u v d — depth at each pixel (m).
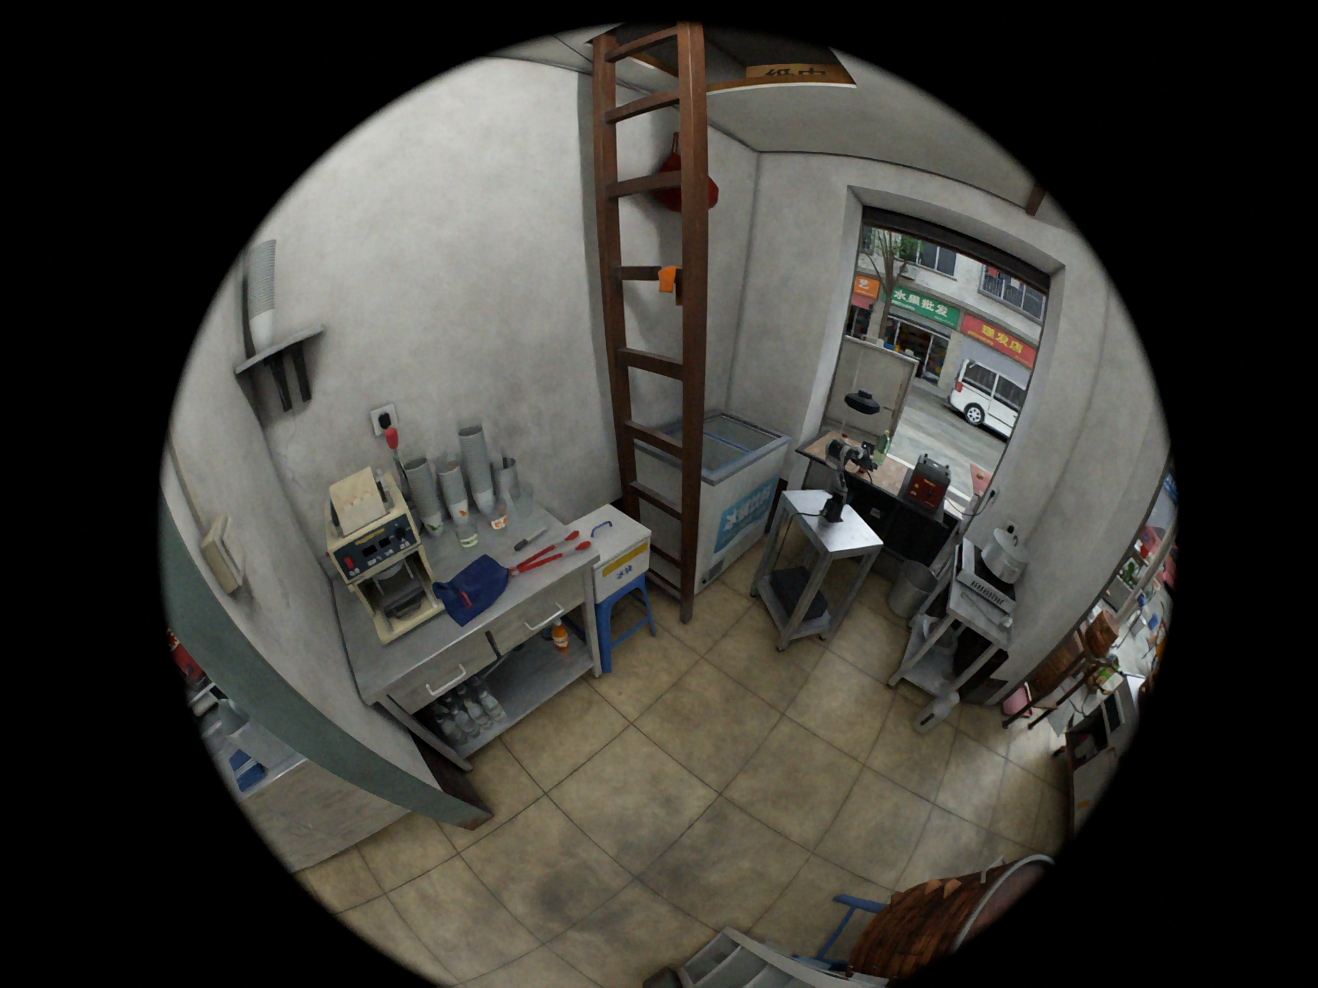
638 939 0.663
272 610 0.350
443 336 0.868
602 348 1.381
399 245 0.576
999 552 1.170
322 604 0.676
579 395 1.424
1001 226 0.650
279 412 0.530
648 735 1.402
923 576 2.020
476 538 1.039
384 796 0.517
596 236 1.040
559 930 0.652
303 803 0.397
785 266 1.599
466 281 0.816
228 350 0.232
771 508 2.468
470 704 1.038
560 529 1.191
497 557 1.058
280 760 0.355
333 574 0.864
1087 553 0.762
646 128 0.793
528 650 1.493
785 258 1.571
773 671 1.699
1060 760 0.908
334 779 0.508
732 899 0.819
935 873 0.718
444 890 0.659
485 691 1.089
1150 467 0.377
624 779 1.231
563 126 0.614
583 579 1.165
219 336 0.174
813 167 1.113
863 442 1.489
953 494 3.568
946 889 0.331
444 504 1.156
